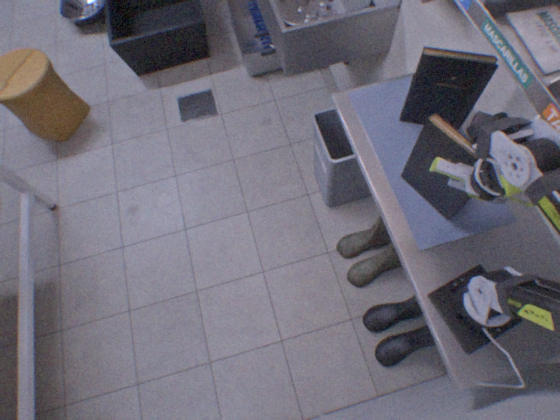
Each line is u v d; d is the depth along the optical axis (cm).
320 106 215.5
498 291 61.8
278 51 137.5
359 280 168.0
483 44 89.9
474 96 85.6
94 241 188.3
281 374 158.0
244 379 158.0
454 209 82.3
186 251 183.4
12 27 261.0
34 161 211.1
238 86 225.3
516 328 77.0
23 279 158.9
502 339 76.3
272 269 177.2
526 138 54.4
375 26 127.9
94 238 189.0
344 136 176.3
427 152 77.9
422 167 82.7
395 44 134.8
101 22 257.0
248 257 180.3
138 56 215.9
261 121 213.4
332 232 183.2
